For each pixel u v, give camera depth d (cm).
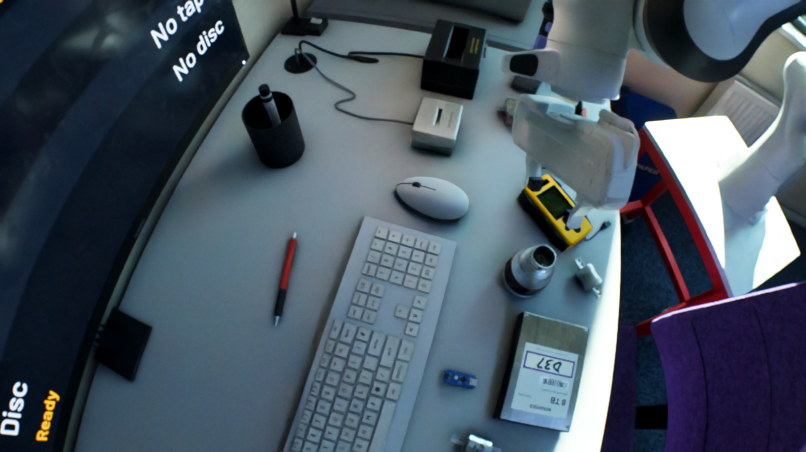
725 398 42.8
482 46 62.5
